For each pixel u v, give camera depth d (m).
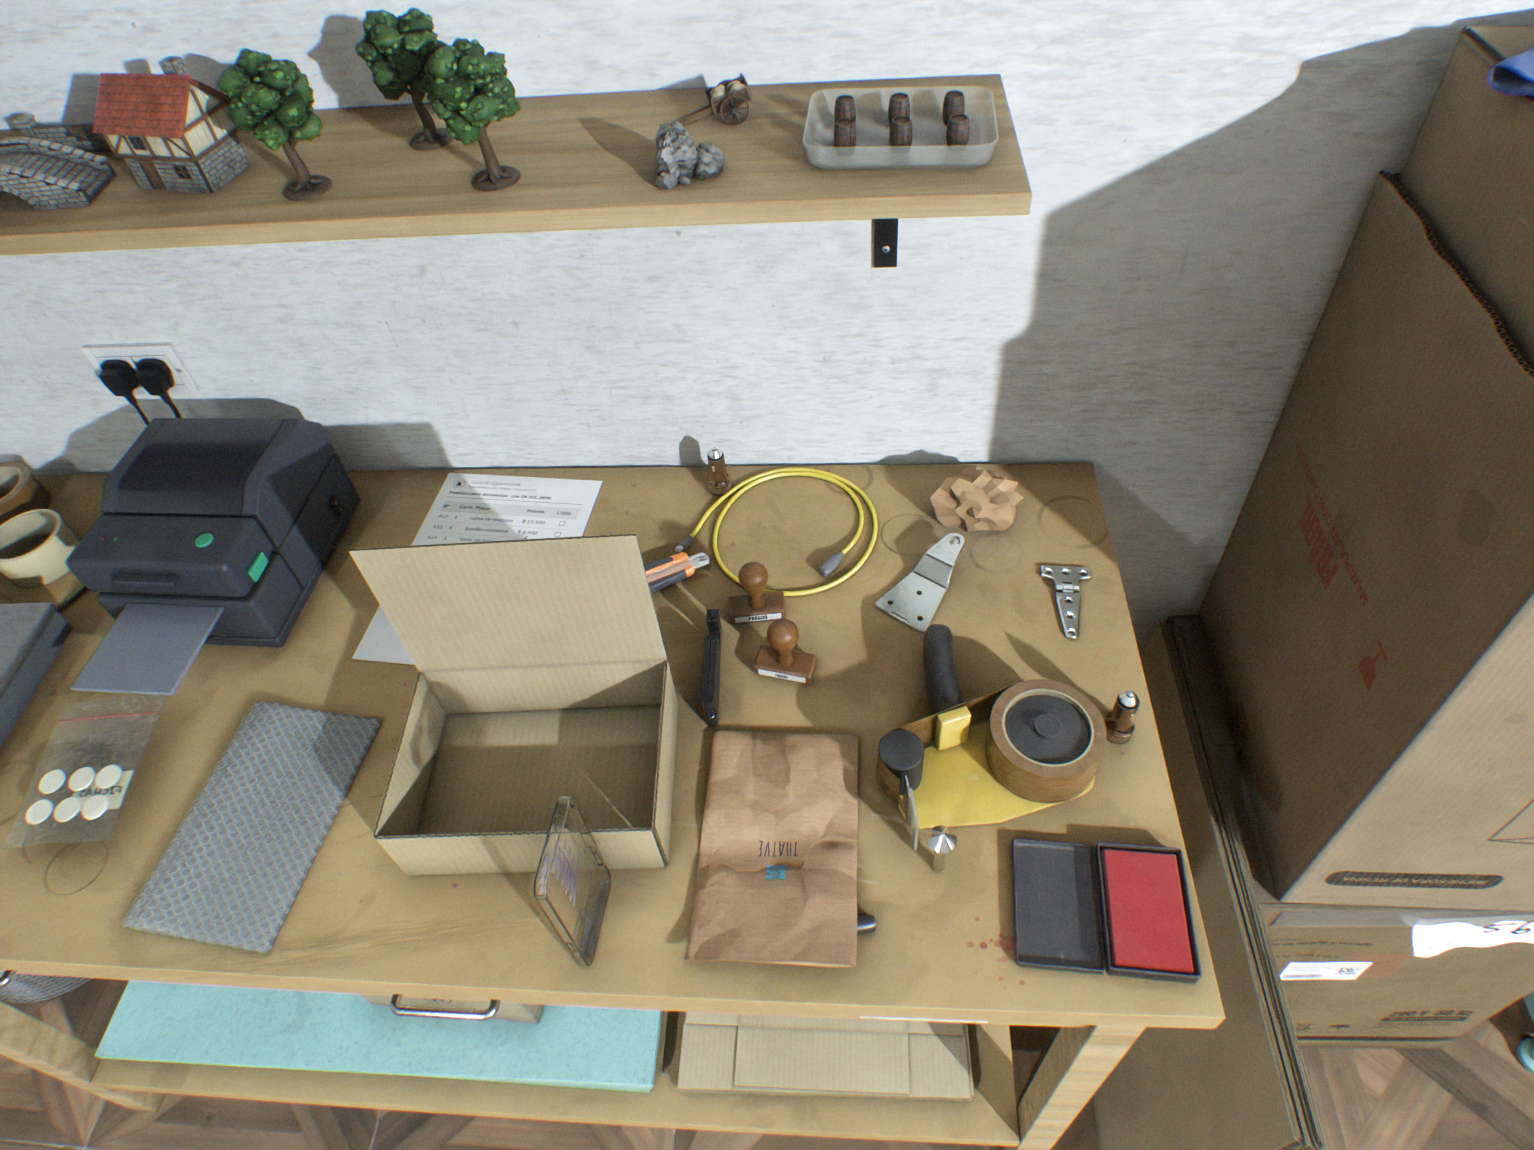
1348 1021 1.352
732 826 0.875
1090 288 1.005
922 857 0.850
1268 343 1.040
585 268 1.025
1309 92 0.842
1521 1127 1.370
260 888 0.873
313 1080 1.364
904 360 1.089
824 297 1.034
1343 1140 1.379
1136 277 0.991
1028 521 1.114
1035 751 0.859
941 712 0.889
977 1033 1.346
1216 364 1.065
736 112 0.806
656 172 0.765
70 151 0.820
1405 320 0.821
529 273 1.034
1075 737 0.865
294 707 1.009
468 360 1.127
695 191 0.738
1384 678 0.852
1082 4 0.803
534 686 0.950
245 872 0.885
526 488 1.212
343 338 1.114
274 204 0.779
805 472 1.189
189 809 0.934
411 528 1.180
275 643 1.050
